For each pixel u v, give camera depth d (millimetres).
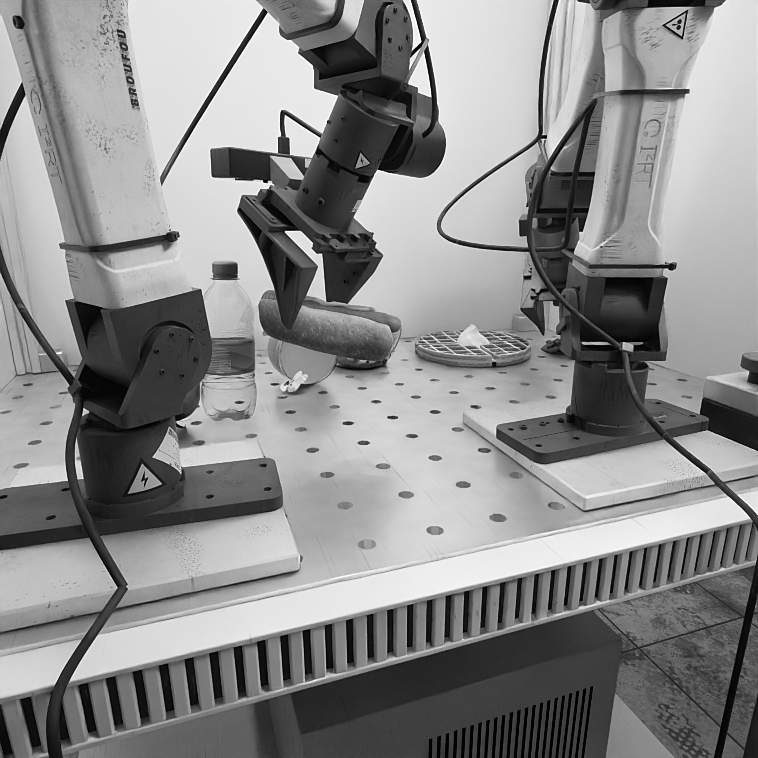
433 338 899
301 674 321
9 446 540
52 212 758
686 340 751
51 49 294
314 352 708
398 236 925
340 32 430
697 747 1102
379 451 524
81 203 323
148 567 335
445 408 635
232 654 303
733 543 417
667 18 402
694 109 706
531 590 362
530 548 380
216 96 785
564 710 672
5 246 732
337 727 564
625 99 428
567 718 677
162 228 354
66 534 362
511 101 926
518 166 961
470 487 456
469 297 998
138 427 366
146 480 372
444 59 872
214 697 310
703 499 437
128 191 336
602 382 490
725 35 658
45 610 305
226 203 826
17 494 401
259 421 600
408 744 603
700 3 401
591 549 378
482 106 912
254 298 876
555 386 710
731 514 420
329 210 511
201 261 836
